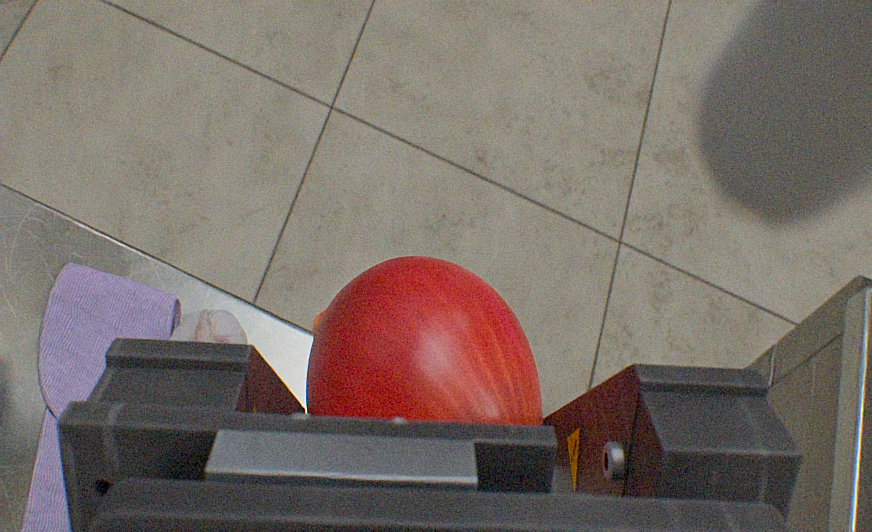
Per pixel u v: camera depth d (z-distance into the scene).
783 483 0.129
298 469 0.109
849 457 0.723
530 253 1.536
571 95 1.683
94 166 1.480
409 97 1.627
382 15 1.691
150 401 0.125
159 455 0.116
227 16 1.638
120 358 0.131
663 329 1.516
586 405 0.175
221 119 1.551
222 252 1.453
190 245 1.449
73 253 0.519
